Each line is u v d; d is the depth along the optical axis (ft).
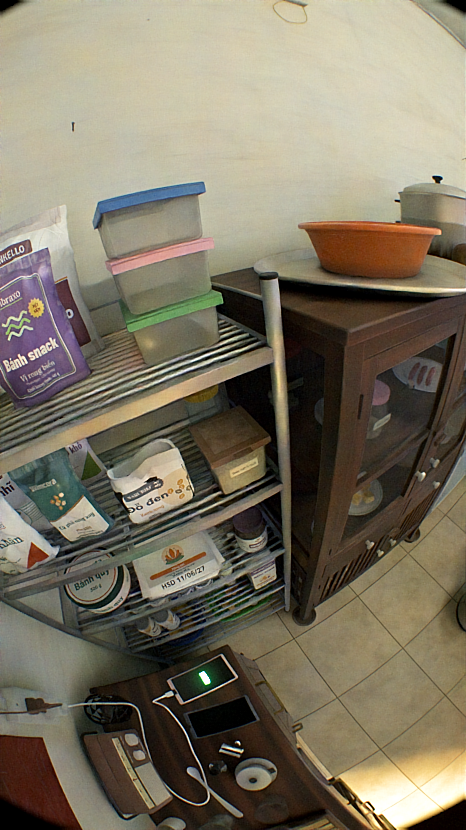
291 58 1.202
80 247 1.595
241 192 1.864
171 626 2.559
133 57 0.877
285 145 1.750
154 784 0.629
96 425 1.034
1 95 0.633
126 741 0.912
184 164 1.580
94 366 1.424
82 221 1.508
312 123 1.689
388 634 3.202
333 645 3.316
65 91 0.873
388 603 3.648
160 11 0.583
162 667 3.103
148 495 1.572
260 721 1.189
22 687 0.856
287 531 2.164
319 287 1.298
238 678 1.518
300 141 1.766
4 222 1.236
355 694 2.520
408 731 1.651
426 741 1.346
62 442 0.996
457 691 1.872
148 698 1.383
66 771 0.451
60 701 0.865
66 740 0.729
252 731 1.122
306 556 2.390
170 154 1.497
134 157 1.411
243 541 2.267
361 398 1.201
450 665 2.323
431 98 1.741
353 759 1.535
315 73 1.352
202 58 1.051
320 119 1.682
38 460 1.281
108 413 1.036
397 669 2.650
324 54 1.204
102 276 1.771
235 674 1.532
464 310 1.395
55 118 0.983
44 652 1.332
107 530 1.609
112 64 0.863
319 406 1.760
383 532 2.844
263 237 2.144
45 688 1.030
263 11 0.748
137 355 1.433
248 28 0.898
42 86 0.757
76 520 1.464
